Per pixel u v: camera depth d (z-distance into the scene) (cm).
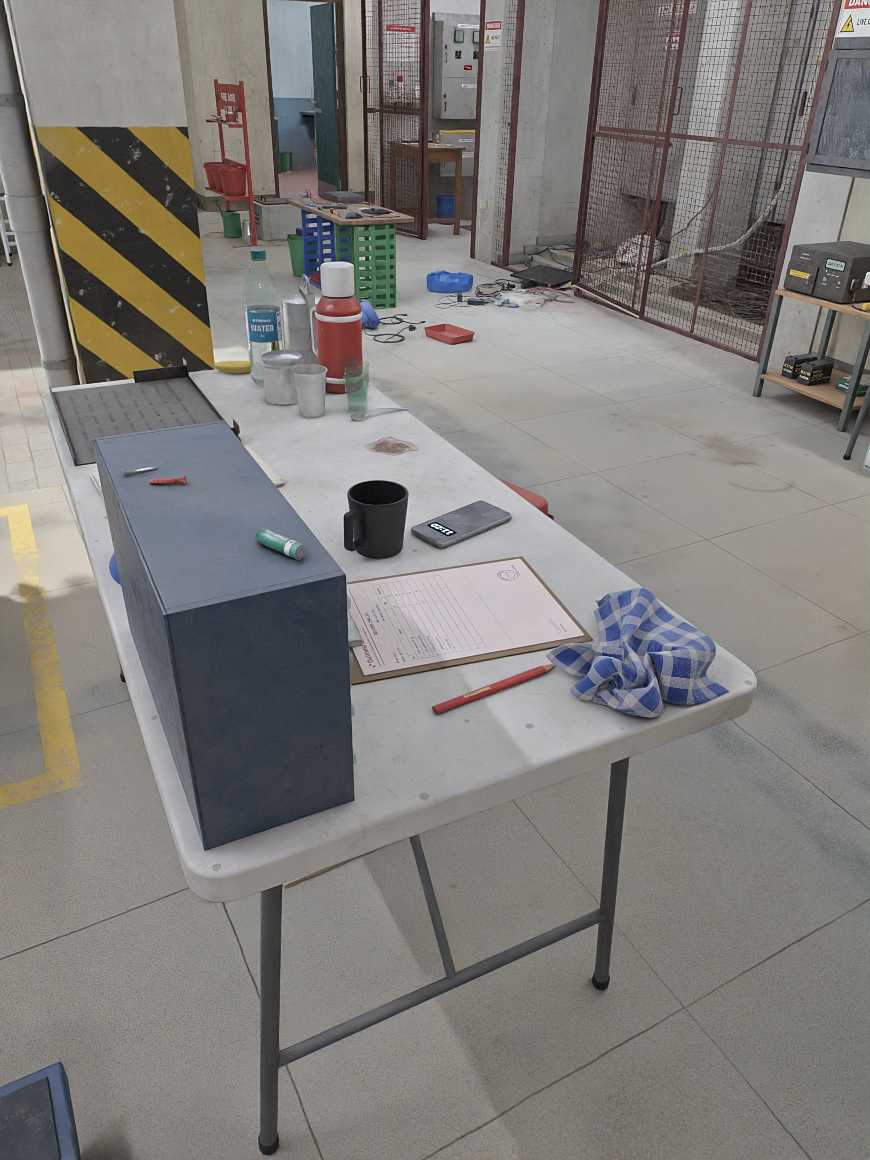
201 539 75.2
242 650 69.6
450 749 90.9
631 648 102.7
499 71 638.9
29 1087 115.0
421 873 127.1
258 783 77.3
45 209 272.8
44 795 183.7
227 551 73.5
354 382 190.0
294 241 635.0
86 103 255.1
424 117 756.0
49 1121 111.3
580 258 600.3
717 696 99.5
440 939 126.3
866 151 360.2
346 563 124.8
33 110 250.3
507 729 93.9
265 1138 122.0
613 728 94.4
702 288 602.2
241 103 702.8
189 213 282.1
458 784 86.4
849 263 369.4
